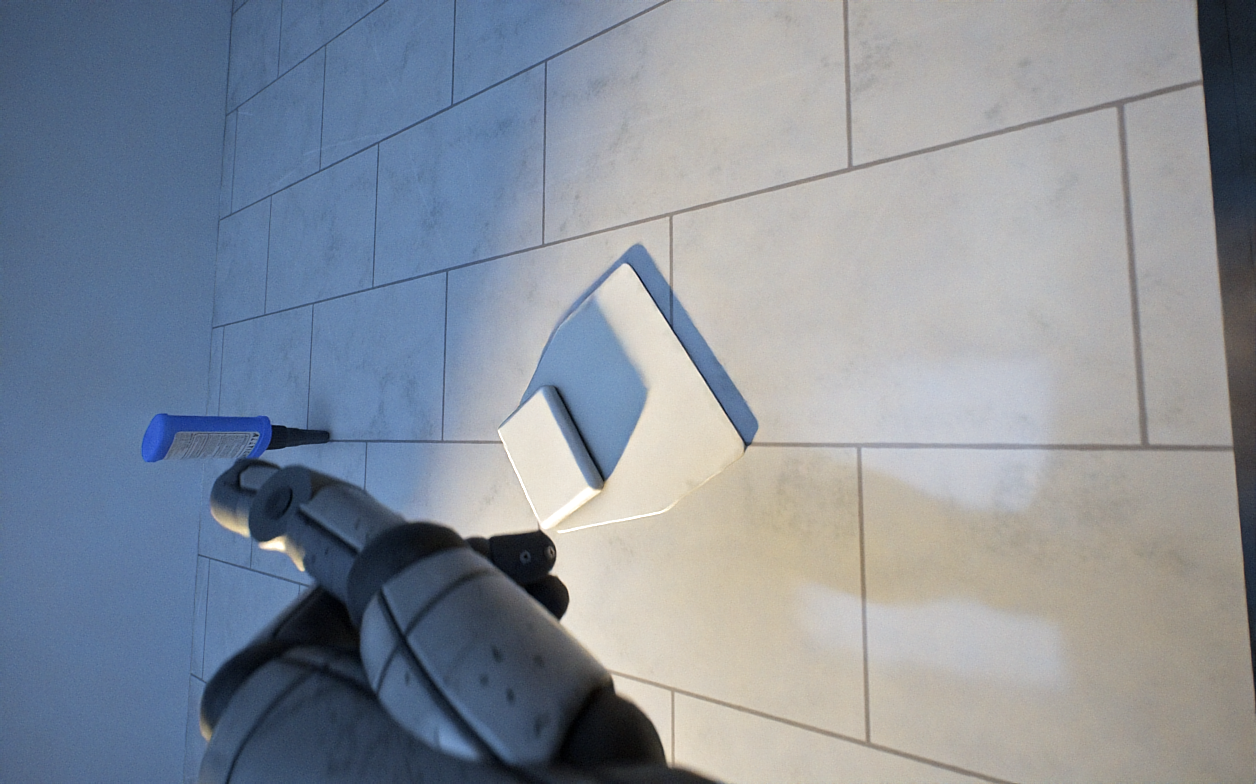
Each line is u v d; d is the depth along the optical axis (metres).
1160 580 0.174
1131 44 0.187
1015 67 0.205
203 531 0.558
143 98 0.541
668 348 0.275
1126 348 0.182
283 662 0.087
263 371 0.512
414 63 0.414
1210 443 0.170
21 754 0.456
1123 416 0.182
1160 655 0.173
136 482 0.524
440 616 0.082
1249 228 0.722
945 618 0.205
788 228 0.248
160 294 0.546
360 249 0.437
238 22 0.598
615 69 0.308
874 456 0.222
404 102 0.417
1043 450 0.192
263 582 0.485
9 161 0.465
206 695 0.087
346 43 0.470
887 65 0.229
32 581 0.466
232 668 0.089
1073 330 0.190
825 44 0.244
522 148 0.344
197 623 0.551
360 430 0.420
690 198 0.276
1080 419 0.187
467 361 0.359
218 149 0.592
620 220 0.299
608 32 0.313
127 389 0.522
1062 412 0.190
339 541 0.102
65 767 0.477
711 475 0.257
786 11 0.255
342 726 0.074
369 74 0.447
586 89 0.319
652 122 0.292
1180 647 0.171
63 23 0.496
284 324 0.496
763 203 0.255
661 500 0.271
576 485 0.285
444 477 0.363
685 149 0.280
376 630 0.084
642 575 0.277
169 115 0.558
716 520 0.257
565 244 0.320
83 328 0.498
